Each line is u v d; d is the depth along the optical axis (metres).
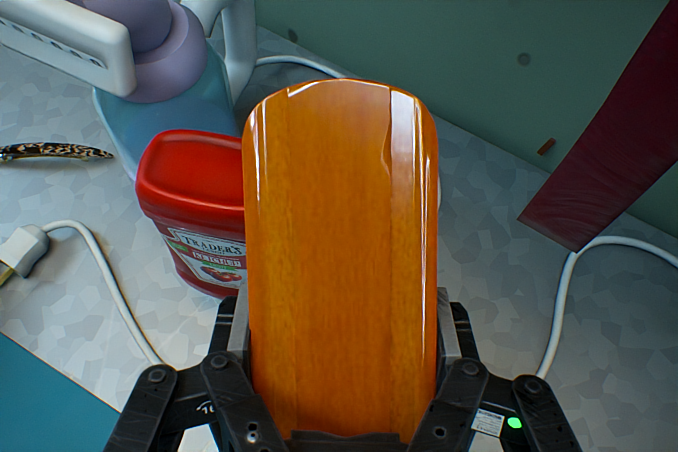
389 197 0.199
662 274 0.475
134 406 0.180
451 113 0.547
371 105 0.194
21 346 0.438
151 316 0.452
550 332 0.452
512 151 0.540
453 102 0.534
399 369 0.210
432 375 0.209
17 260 0.446
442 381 0.207
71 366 0.434
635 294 0.467
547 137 0.503
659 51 0.224
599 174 0.289
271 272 0.207
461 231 0.488
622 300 0.465
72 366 0.434
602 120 0.263
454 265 0.475
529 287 0.468
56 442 0.410
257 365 0.211
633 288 0.469
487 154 0.522
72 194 0.497
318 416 0.213
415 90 0.550
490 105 0.511
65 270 0.467
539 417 0.180
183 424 0.195
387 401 0.211
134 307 0.455
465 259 0.477
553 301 0.463
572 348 0.447
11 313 0.451
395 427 0.213
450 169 0.514
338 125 0.196
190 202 0.309
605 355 0.445
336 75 0.550
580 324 0.456
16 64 0.556
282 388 0.213
